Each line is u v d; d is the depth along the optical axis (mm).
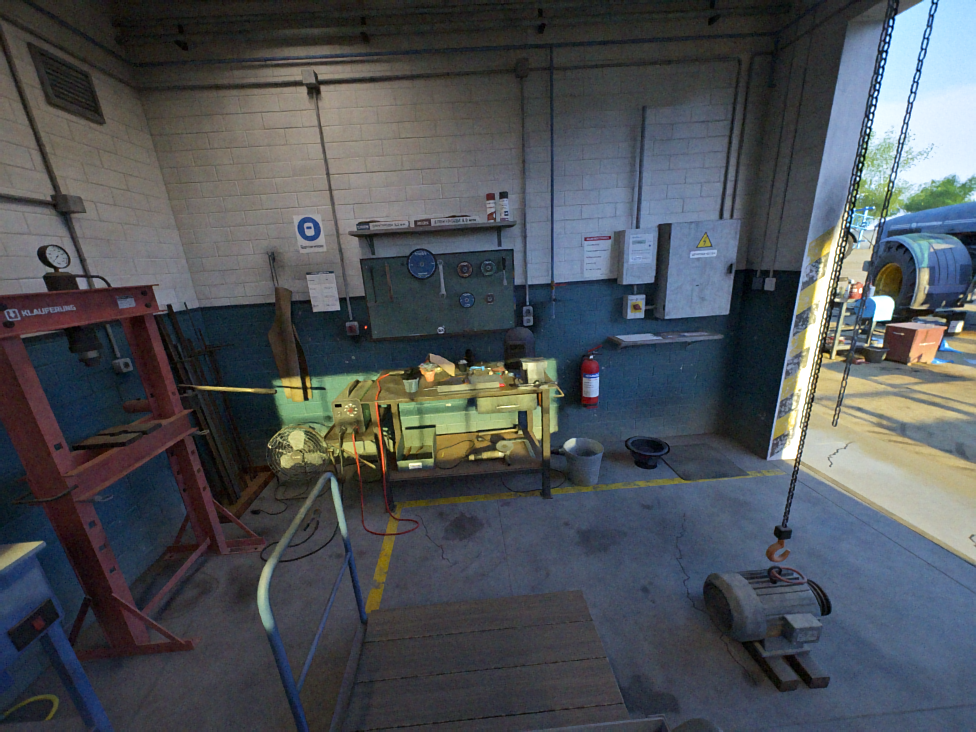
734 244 2709
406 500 2679
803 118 2365
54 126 1873
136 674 1613
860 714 1315
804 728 1288
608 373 3130
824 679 1386
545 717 1200
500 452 2626
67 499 1460
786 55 2449
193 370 2607
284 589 1994
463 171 2632
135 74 2376
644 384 3177
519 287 2887
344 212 2668
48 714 1486
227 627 1800
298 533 2415
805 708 1342
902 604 1693
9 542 1566
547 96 2528
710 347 3112
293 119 2489
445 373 2759
